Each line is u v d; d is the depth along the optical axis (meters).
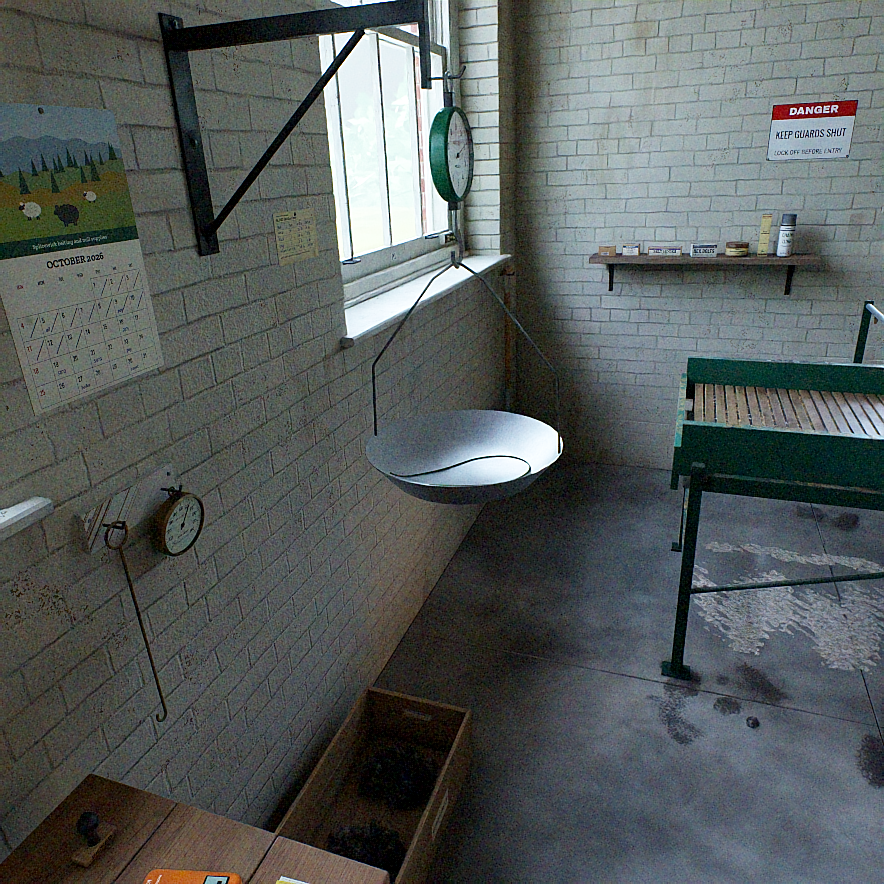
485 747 2.210
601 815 1.965
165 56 1.277
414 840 1.701
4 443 1.041
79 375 1.158
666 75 3.351
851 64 3.093
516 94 3.612
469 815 1.983
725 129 3.350
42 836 1.022
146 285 1.282
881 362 3.494
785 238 3.319
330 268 1.931
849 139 3.196
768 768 2.091
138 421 1.296
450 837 1.921
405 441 1.516
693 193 3.501
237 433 1.591
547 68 3.517
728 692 2.391
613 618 2.799
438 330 2.816
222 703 1.630
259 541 1.717
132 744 1.358
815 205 3.340
